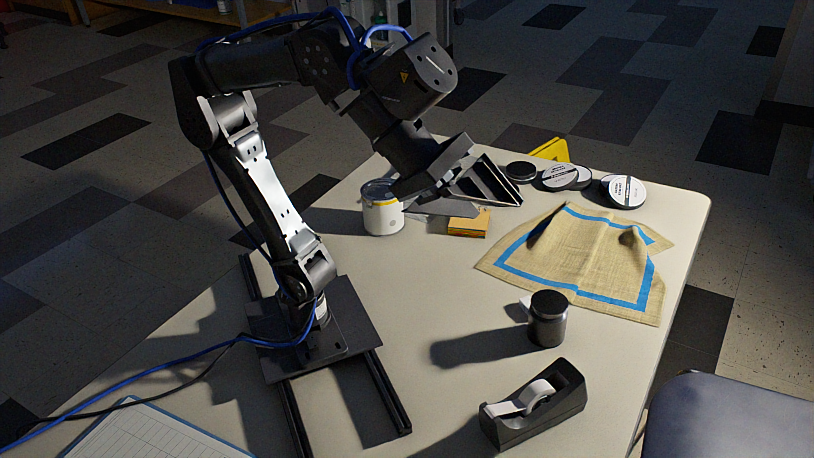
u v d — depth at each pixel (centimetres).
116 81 398.7
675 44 403.6
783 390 175.5
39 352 202.3
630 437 81.5
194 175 293.4
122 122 346.6
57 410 90.0
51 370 195.5
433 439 82.6
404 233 121.6
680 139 298.6
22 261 243.6
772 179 265.4
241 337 94.5
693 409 119.6
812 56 286.6
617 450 80.0
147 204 273.9
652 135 303.4
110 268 237.1
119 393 91.9
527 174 132.9
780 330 194.2
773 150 285.4
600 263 110.8
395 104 60.9
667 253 112.4
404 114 61.8
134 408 88.9
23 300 224.2
